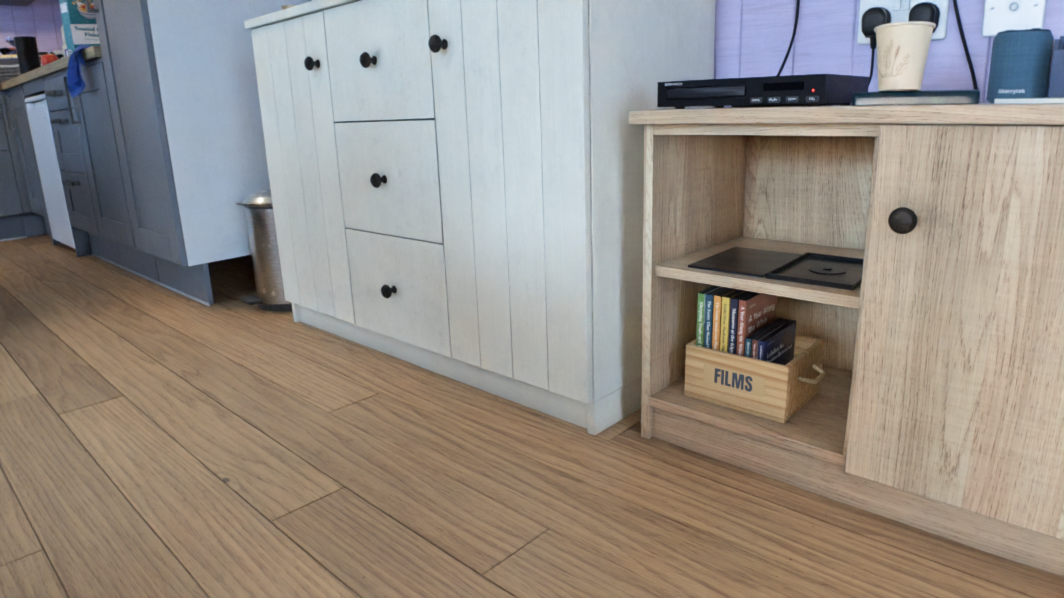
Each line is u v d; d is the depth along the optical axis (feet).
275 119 5.978
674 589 2.804
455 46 4.178
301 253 6.177
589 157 3.710
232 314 7.062
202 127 7.044
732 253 4.023
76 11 8.541
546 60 3.705
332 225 5.680
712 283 3.608
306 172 5.793
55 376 5.432
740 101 3.239
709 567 2.932
